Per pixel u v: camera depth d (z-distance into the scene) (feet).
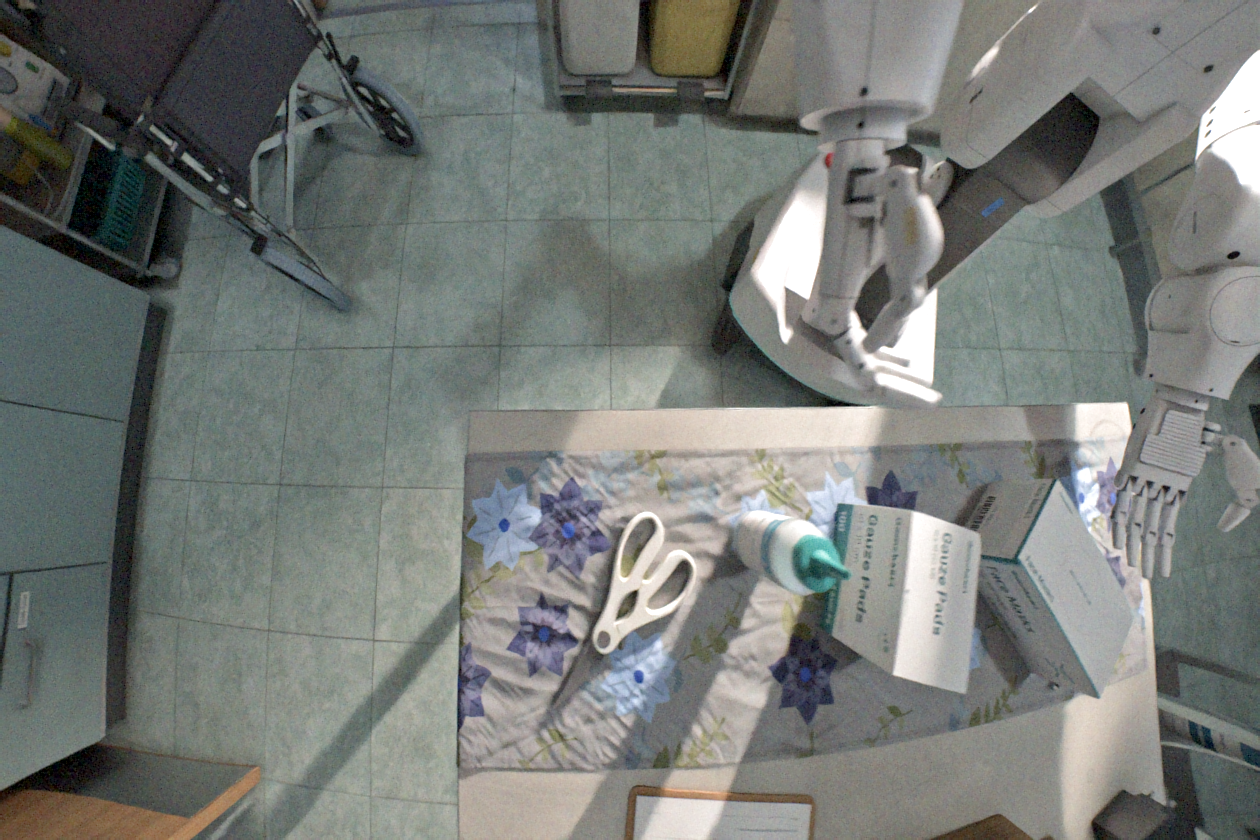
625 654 1.318
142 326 3.729
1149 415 1.085
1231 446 0.914
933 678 0.963
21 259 2.476
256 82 2.549
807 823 1.213
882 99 0.614
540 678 1.302
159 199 3.853
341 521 3.767
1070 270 4.352
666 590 1.354
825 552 0.943
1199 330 0.913
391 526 3.767
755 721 1.283
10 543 2.378
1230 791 3.243
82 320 3.046
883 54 0.606
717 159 4.494
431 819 3.320
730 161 4.493
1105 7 0.972
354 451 3.885
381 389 3.996
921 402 0.698
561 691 1.272
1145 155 1.142
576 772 1.255
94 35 1.587
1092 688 1.033
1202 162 0.998
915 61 0.586
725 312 3.789
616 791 1.245
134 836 2.237
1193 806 2.761
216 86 2.290
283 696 3.470
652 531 1.387
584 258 4.261
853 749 1.265
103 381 3.268
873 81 0.620
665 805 1.223
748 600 1.351
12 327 2.430
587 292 4.195
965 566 1.014
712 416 1.463
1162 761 2.840
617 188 4.412
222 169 2.558
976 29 3.073
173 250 4.262
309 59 4.734
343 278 4.202
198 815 2.596
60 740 2.580
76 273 2.967
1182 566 3.700
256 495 3.792
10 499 2.398
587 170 4.448
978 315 4.215
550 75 4.675
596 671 1.308
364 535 3.748
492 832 1.217
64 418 2.881
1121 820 1.116
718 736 1.275
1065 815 1.197
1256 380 4.150
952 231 1.930
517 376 4.033
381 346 4.074
